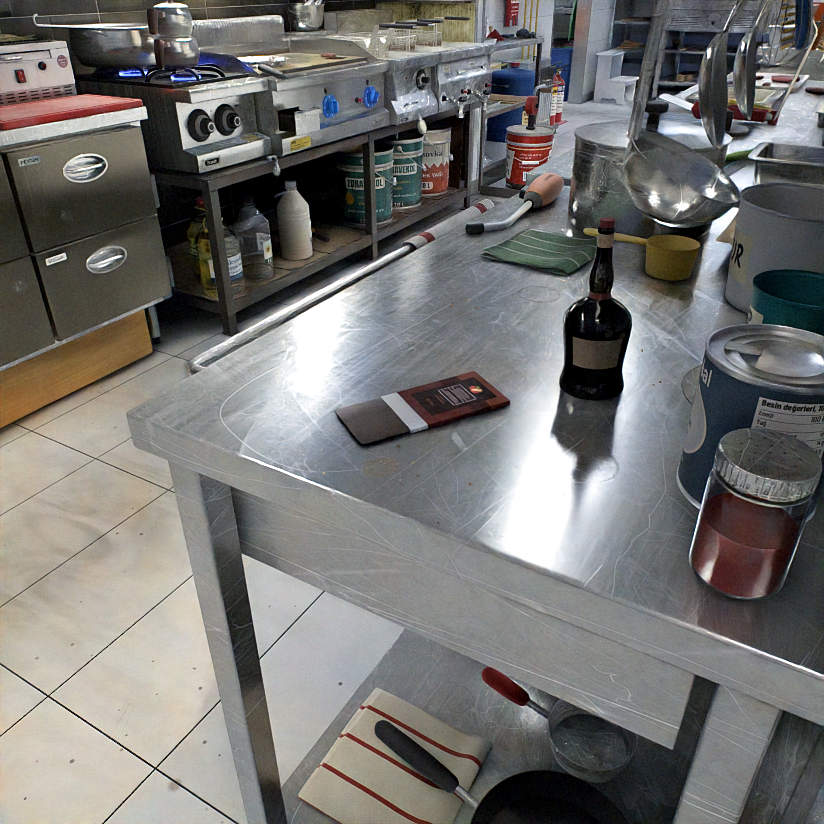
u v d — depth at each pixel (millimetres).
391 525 547
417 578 654
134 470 2091
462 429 641
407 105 3451
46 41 2356
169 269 2652
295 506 598
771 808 658
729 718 482
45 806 1246
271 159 2822
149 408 674
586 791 1043
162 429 649
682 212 469
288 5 3530
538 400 684
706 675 457
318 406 676
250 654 841
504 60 6093
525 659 628
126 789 1271
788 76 2666
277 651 1529
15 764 1312
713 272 975
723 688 474
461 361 752
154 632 1575
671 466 591
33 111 2163
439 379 720
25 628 1586
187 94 2438
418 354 768
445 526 528
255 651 849
